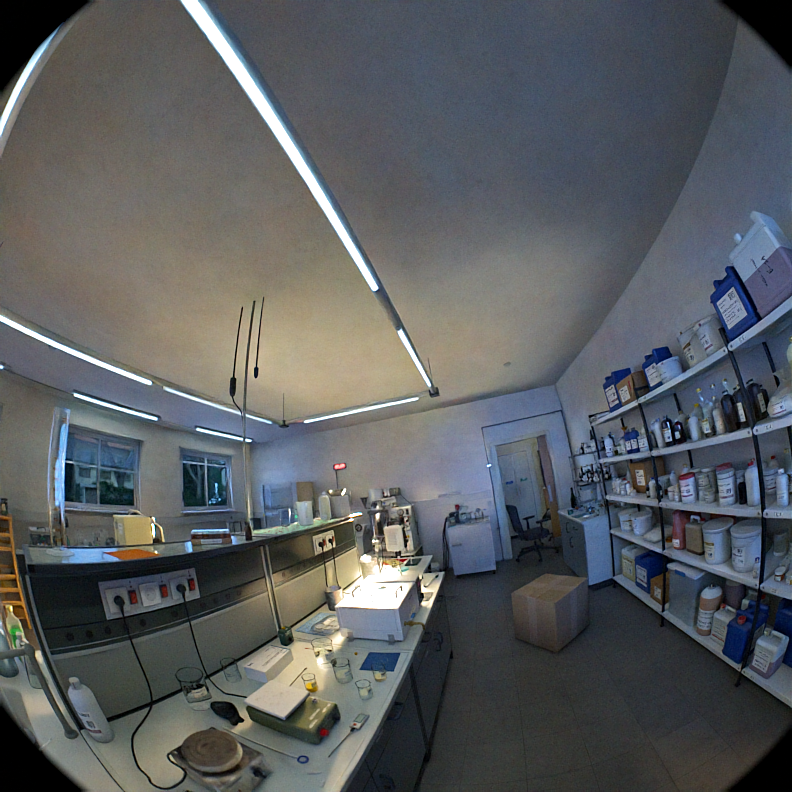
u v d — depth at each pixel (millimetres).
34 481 1361
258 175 905
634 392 1761
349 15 319
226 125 620
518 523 4205
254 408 3863
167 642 530
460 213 1328
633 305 2015
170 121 481
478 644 1949
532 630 1753
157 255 1090
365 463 5472
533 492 5792
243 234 1199
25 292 638
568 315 2516
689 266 1157
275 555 1319
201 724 320
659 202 1069
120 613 419
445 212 1316
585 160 928
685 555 1119
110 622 367
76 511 1931
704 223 864
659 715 408
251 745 307
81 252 763
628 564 2011
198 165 737
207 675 570
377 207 1238
